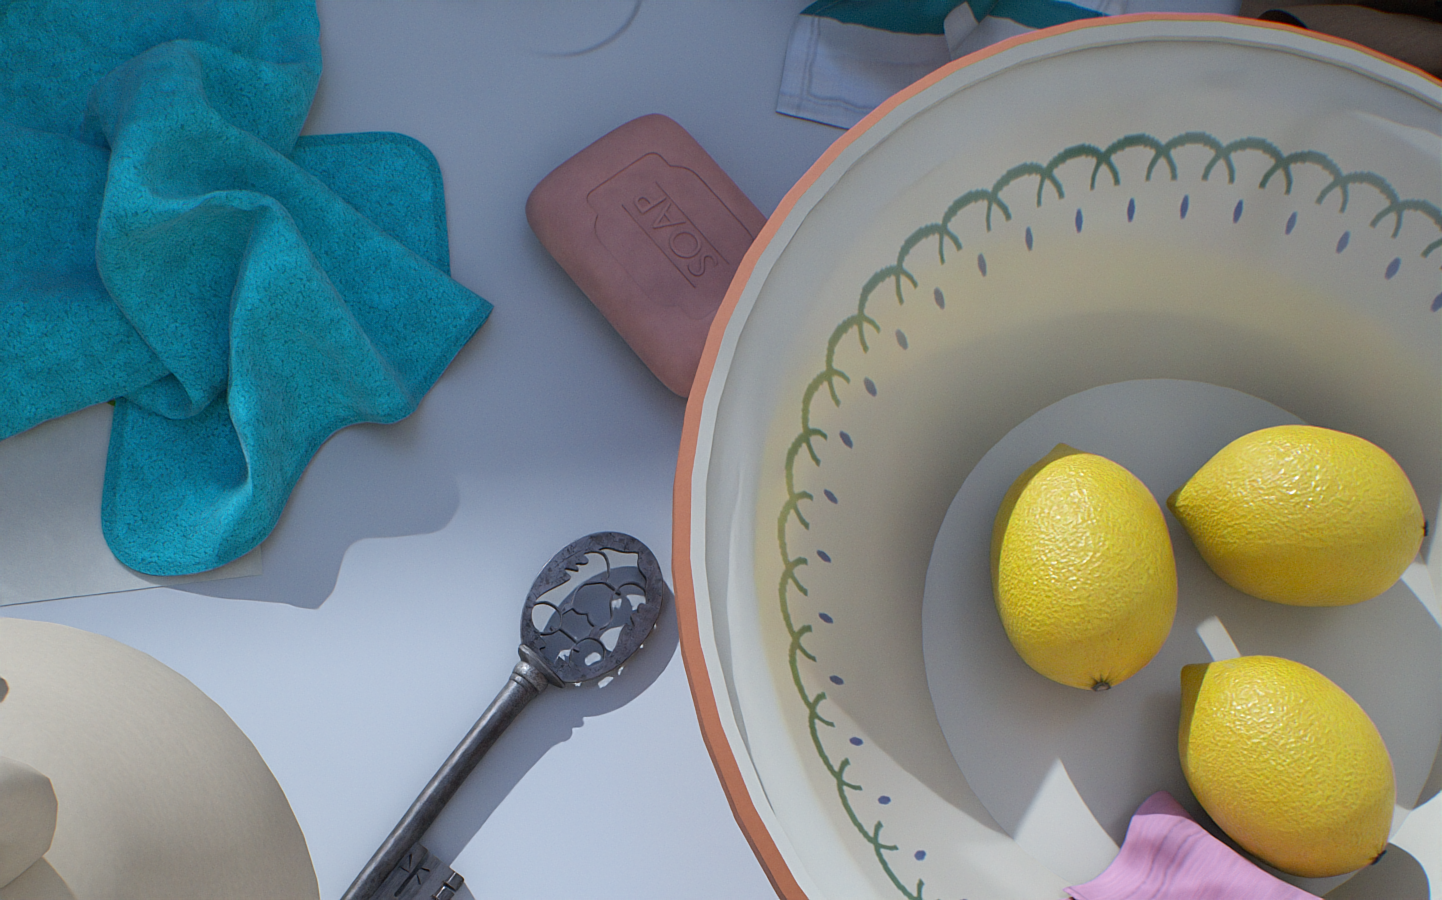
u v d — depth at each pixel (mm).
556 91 735
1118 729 690
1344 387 705
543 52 738
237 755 534
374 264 702
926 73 729
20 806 407
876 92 740
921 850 627
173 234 669
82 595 687
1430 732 698
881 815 620
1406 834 687
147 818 483
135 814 480
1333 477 653
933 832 641
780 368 616
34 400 686
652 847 684
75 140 703
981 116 635
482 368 712
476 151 729
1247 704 645
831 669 633
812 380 630
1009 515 664
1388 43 709
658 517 706
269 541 695
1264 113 652
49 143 701
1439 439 695
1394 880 675
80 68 724
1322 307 692
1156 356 711
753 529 607
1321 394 710
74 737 479
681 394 701
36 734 471
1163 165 663
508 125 731
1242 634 700
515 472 706
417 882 671
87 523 692
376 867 668
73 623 686
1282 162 662
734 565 600
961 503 702
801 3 750
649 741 690
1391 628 704
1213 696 654
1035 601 649
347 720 685
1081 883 679
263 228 665
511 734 688
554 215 699
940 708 687
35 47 725
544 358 714
